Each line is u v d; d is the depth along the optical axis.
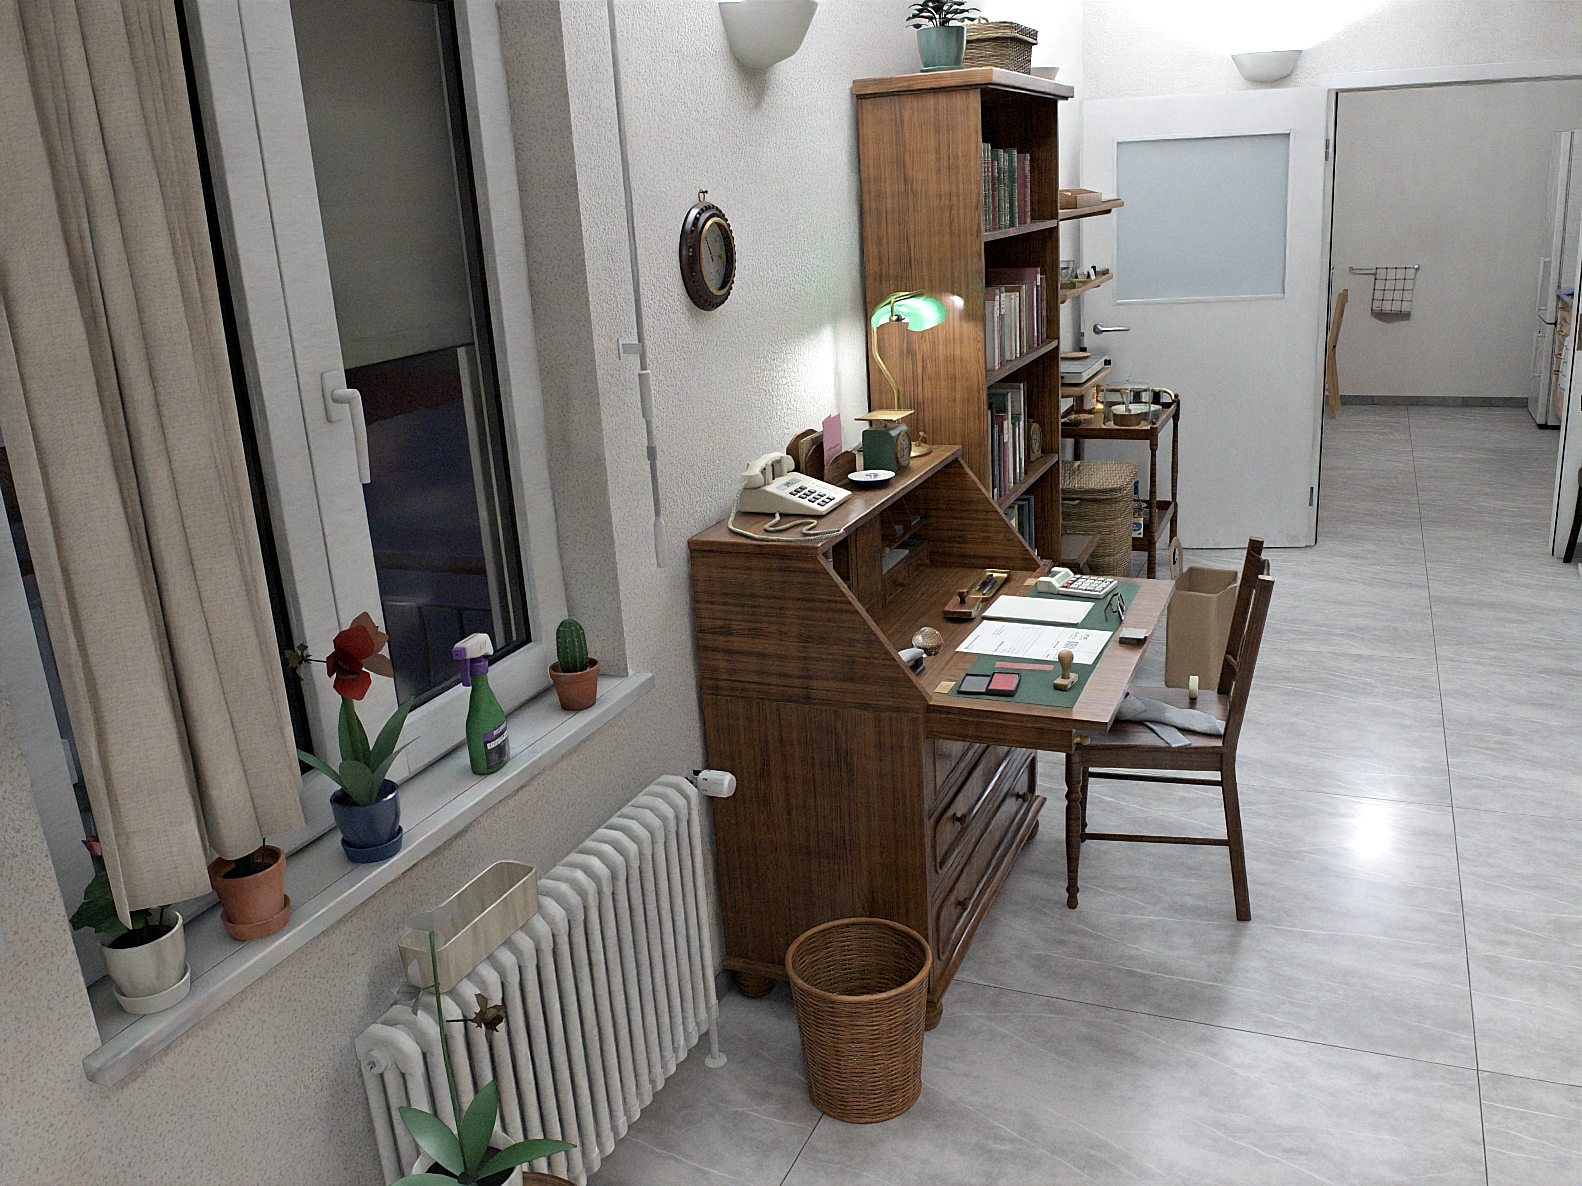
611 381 2.366
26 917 1.354
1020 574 3.346
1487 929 2.999
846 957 2.680
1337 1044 2.648
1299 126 5.515
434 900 1.991
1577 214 7.817
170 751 1.240
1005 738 2.517
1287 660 4.717
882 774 2.619
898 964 2.652
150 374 1.222
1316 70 5.503
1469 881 3.204
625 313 2.395
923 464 3.171
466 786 2.059
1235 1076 2.578
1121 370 5.950
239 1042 1.641
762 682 2.667
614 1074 2.250
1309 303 5.727
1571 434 5.514
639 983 2.344
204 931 1.676
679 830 2.435
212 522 1.286
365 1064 1.749
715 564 2.628
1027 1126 2.484
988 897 3.095
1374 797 3.665
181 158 1.239
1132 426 5.252
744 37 2.684
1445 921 3.045
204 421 1.258
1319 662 4.677
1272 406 5.888
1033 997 2.881
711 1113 2.579
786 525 2.650
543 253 2.290
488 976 1.900
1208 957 2.979
